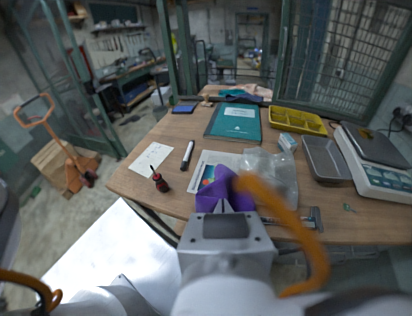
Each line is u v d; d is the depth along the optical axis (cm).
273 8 231.3
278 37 282.8
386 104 37.0
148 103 317.6
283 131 52.2
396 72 28.5
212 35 332.2
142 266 20.6
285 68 53.6
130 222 27.5
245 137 48.0
